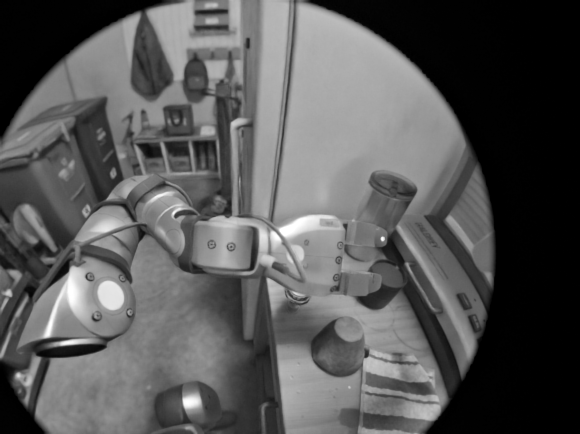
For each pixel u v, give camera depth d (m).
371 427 0.269
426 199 0.523
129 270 0.223
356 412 0.288
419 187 0.499
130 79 1.976
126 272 0.219
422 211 0.552
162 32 1.726
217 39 1.799
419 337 0.357
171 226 0.236
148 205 0.267
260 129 0.412
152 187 0.278
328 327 0.319
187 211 0.271
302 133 0.417
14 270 1.013
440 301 0.330
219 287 1.507
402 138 0.415
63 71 1.812
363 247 0.445
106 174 1.809
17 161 0.991
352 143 0.429
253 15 0.329
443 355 0.313
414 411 0.258
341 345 0.293
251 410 1.028
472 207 0.505
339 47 0.308
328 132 0.414
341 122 0.399
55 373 1.115
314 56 0.322
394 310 0.395
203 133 2.144
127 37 1.721
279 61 0.329
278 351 0.353
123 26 1.633
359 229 0.240
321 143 0.431
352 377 0.322
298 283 0.221
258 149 0.441
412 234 0.426
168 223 0.240
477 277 0.348
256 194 0.517
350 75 0.339
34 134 1.105
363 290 0.252
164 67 1.905
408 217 0.462
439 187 0.496
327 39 0.301
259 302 0.893
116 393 1.069
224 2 1.509
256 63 0.337
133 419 0.992
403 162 0.454
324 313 0.396
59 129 1.165
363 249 0.449
